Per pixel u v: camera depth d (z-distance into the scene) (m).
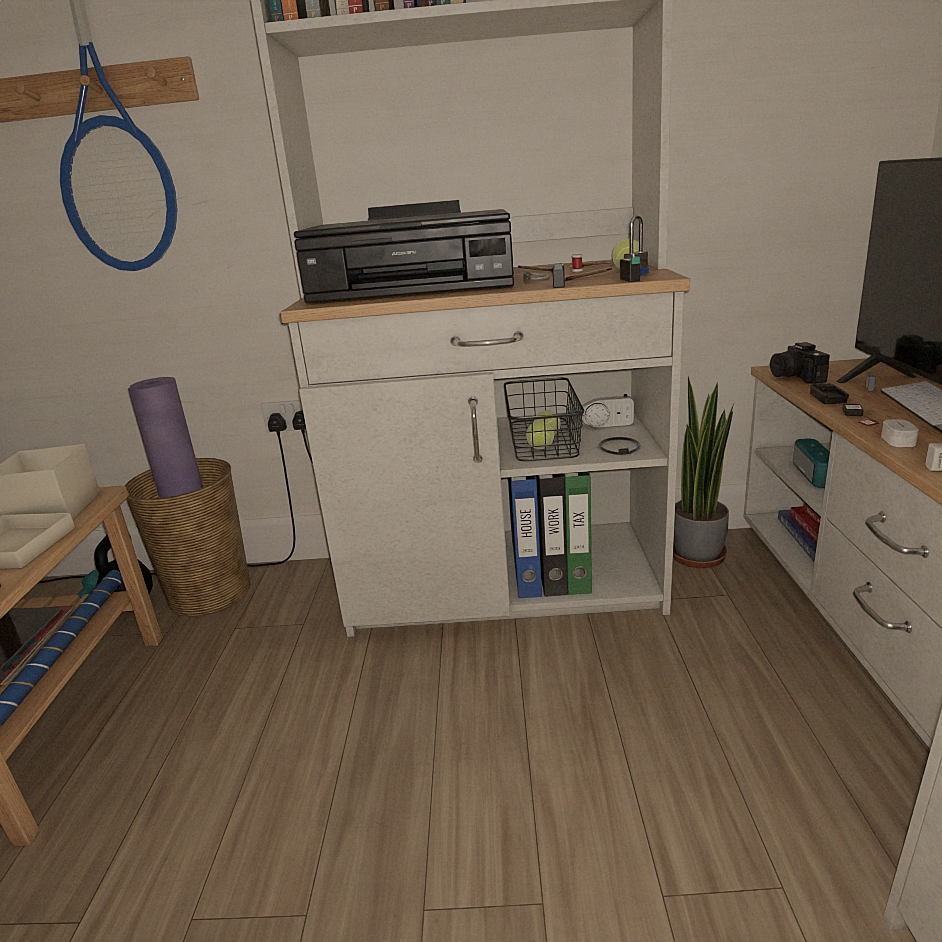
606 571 1.699
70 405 1.829
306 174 1.487
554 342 1.347
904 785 1.113
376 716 1.372
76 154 1.580
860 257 1.679
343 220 1.643
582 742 1.265
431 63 1.510
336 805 1.175
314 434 1.402
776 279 1.701
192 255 1.674
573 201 1.628
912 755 1.168
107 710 1.447
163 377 1.667
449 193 1.620
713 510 1.804
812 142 1.574
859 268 1.689
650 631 1.556
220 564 1.737
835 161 1.591
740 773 1.168
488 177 1.606
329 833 1.123
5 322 1.738
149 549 1.699
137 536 1.970
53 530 1.282
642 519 1.757
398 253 1.303
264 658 1.577
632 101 1.541
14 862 1.108
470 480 1.444
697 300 1.722
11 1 1.454
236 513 1.784
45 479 1.335
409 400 1.373
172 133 1.564
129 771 1.281
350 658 1.553
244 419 1.846
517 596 1.629
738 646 1.481
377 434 1.402
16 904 1.036
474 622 1.644
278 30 1.245
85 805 1.211
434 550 1.512
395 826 1.126
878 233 1.492
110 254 1.672
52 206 1.626
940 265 1.295
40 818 1.190
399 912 0.987
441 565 1.528
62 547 1.271
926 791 0.802
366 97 1.537
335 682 1.479
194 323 1.742
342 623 1.684
